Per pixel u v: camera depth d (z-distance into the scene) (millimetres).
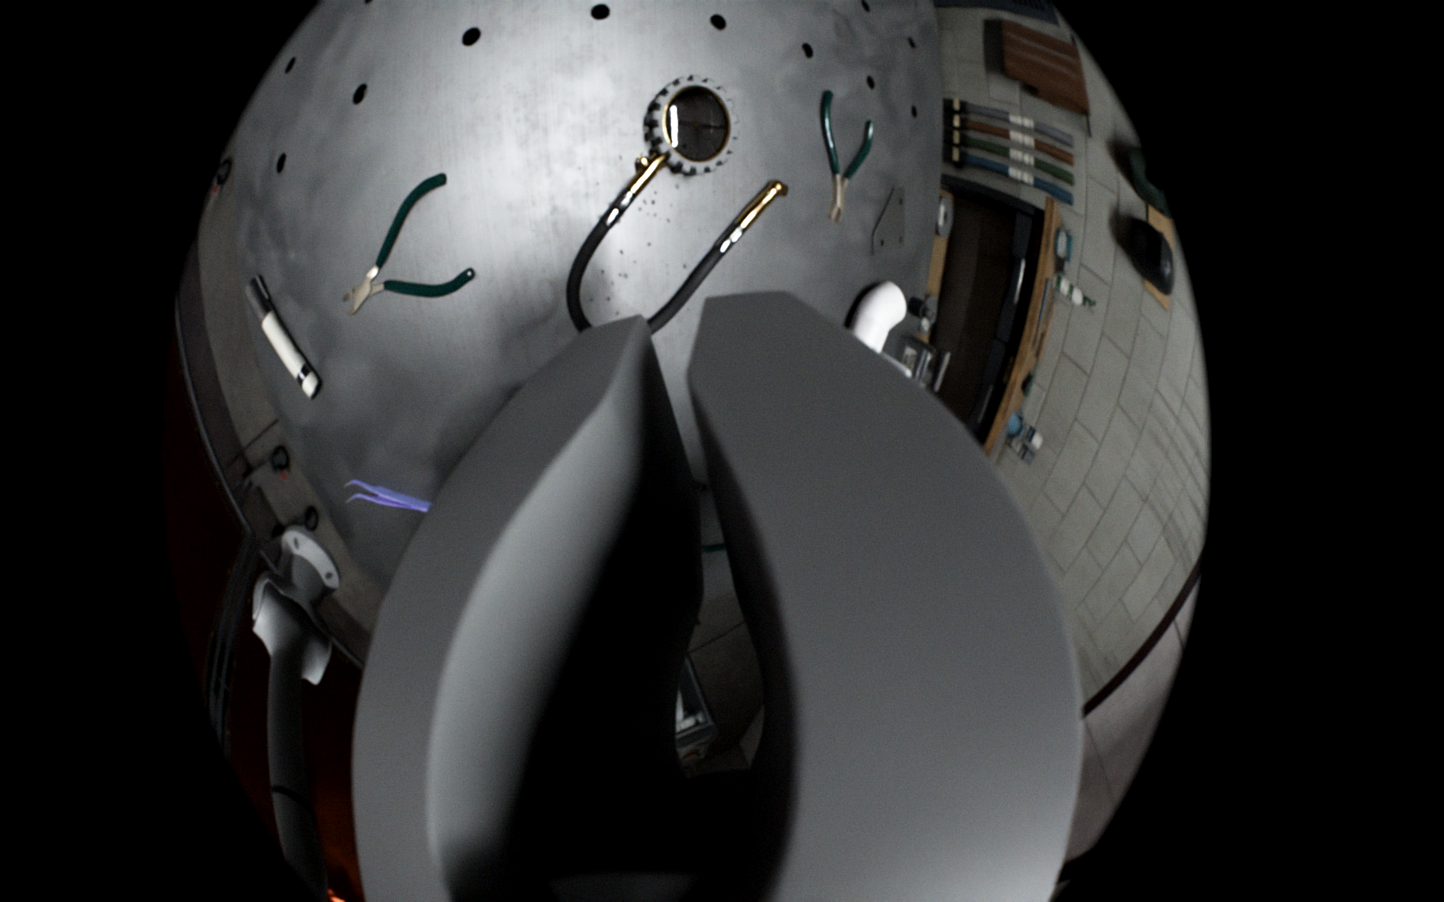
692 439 371
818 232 295
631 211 228
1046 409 914
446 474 269
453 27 85
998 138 673
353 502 227
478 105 136
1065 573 813
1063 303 683
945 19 478
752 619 52
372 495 237
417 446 242
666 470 62
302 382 140
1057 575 868
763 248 285
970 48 482
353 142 92
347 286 147
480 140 152
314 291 127
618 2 124
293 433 158
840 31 168
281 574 170
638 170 201
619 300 263
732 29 160
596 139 187
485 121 145
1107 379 507
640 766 50
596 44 142
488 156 161
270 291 91
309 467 182
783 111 215
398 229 150
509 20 104
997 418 962
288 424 151
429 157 139
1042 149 435
